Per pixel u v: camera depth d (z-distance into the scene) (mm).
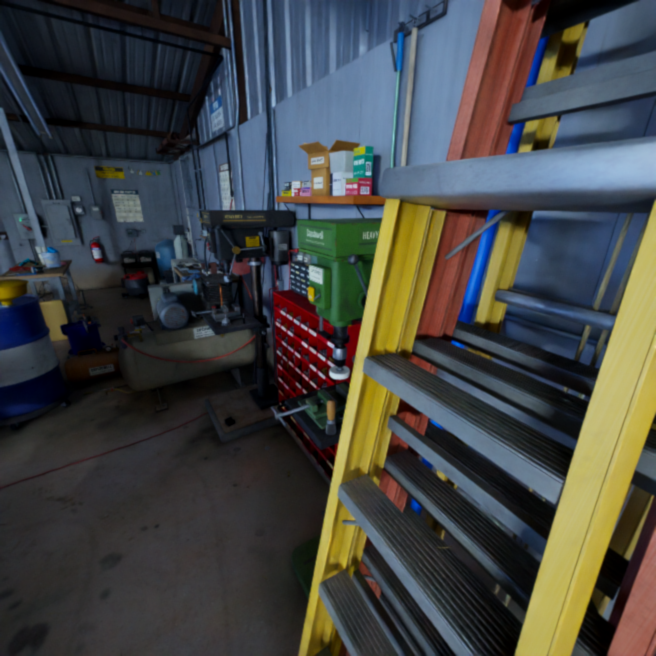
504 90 588
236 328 2399
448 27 1244
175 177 6550
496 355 687
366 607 782
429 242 630
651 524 506
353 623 748
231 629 1485
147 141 6013
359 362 643
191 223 6123
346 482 728
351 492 704
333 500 751
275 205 2828
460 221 673
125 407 3028
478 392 697
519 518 500
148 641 1447
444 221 622
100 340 4047
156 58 3968
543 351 668
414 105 1430
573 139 978
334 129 1938
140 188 6778
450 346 689
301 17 2201
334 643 1023
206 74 3867
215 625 1498
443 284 716
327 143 2022
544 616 379
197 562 1749
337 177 1640
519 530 501
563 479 353
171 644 1437
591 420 330
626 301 303
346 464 756
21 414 2681
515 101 618
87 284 6806
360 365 641
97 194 6458
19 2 3078
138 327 2913
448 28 1244
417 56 1377
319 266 1109
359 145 1776
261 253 2507
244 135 3141
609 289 967
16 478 2268
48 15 2480
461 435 452
